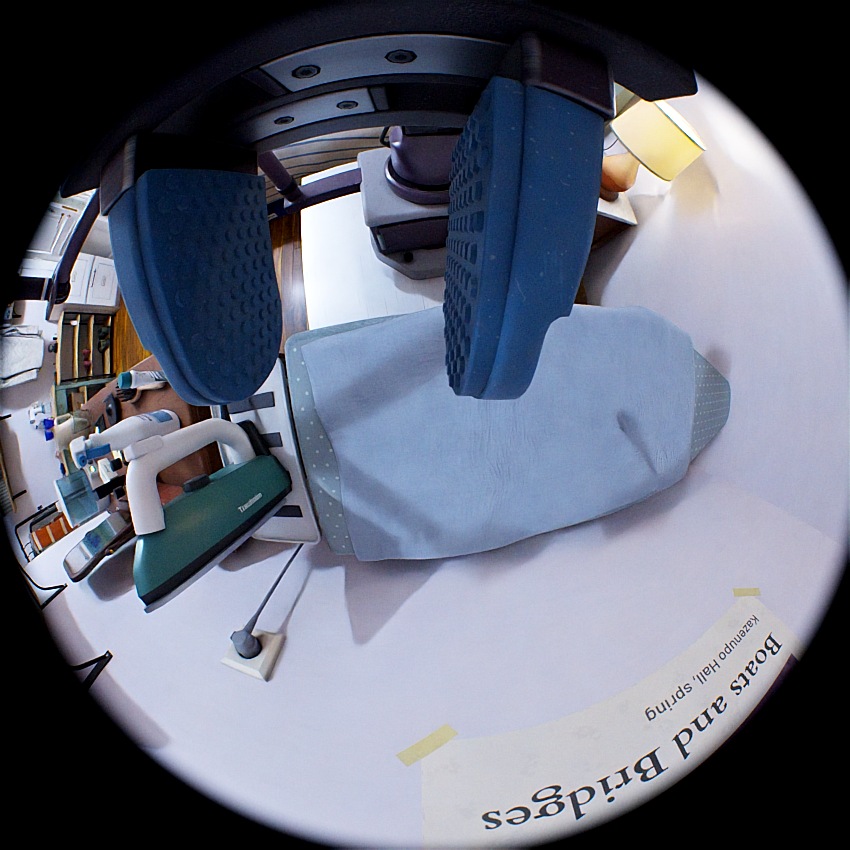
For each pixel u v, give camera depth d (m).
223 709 0.077
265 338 0.052
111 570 0.176
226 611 0.242
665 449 0.337
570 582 0.298
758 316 0.198
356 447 0.315
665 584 0.215
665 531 0.321
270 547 0.440
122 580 0.176
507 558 0.387
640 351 0.301
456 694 0.161
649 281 0.568
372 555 0.346
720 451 0.391
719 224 0.198
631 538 0.344
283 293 1.055
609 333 0.295
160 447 0.150
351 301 0.445
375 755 0.081
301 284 1.052
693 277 0.378
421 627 0.266
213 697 0.086
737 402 0.323
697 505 0.343
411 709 0.143
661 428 0.328
